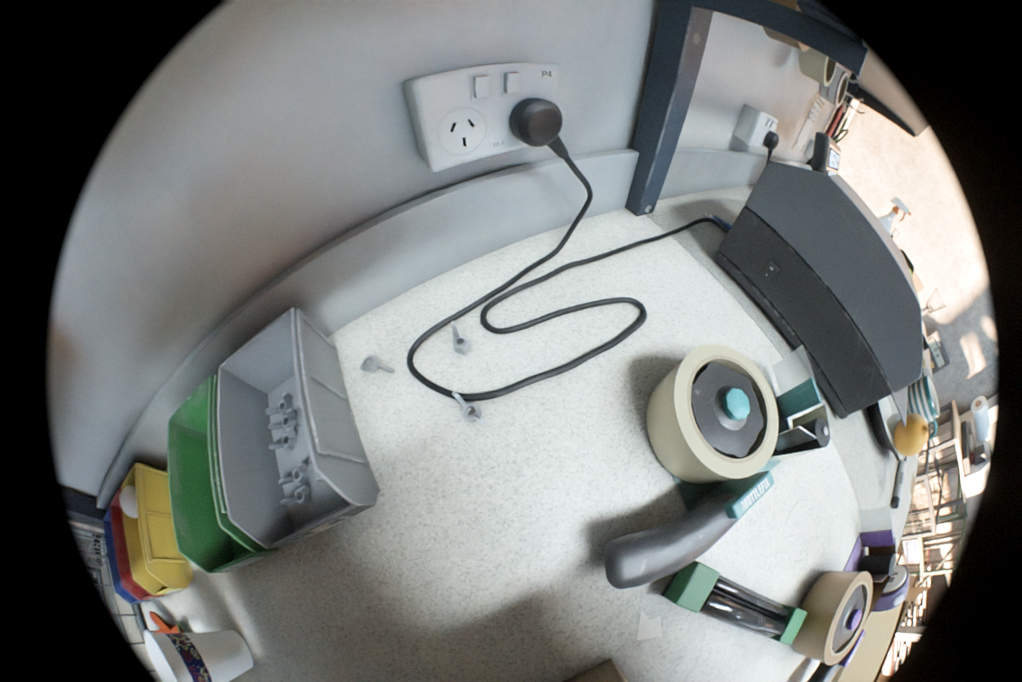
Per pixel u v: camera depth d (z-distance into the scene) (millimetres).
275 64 53
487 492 194
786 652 99
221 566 114
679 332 250
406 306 266
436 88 113
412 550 174
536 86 138
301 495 182
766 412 159
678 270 286
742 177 392
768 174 162
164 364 132
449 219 230
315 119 106
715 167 332
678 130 212
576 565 170
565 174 246
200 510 134
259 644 109
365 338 251
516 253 293
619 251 289
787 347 243
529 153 228
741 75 174
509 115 153
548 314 250
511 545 178
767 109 246
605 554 147
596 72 163
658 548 136
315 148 125
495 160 219
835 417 203
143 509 92
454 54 114
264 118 80
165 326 116
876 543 103
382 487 194
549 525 183
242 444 156
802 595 126
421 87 108
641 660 130
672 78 150
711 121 259
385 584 161
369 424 215
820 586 114
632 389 226
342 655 126
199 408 161
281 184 128
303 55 60
